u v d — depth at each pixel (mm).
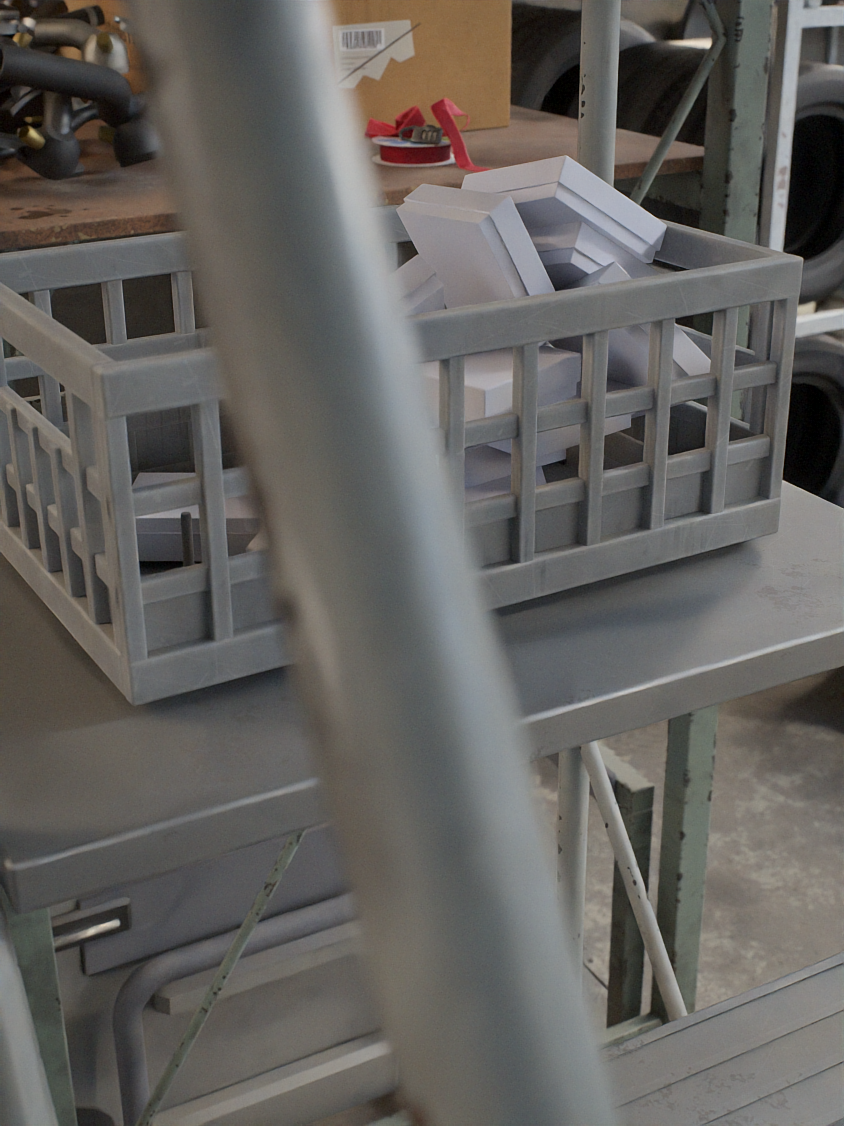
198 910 2024
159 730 716
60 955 1954
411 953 187
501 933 186
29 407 801
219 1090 2204
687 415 939
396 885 188
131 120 1724
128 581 698
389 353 195
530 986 186
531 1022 185
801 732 3560
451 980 185
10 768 687
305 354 191
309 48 198
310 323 191
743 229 1872
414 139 1812
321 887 2115
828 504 965
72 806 658
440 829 187
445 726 188
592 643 794
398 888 187
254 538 813
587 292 774
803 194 4145
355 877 192
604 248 897
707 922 2918
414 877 186
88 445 716
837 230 4009
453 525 196
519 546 810
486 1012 185
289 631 195
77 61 1634
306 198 193
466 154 1821
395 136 1844
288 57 195
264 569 737
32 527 832
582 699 740
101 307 5048
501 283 874
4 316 770
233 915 2059
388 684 188
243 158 193
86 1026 2030
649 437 835
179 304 921
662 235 915
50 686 756
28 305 759
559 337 774
